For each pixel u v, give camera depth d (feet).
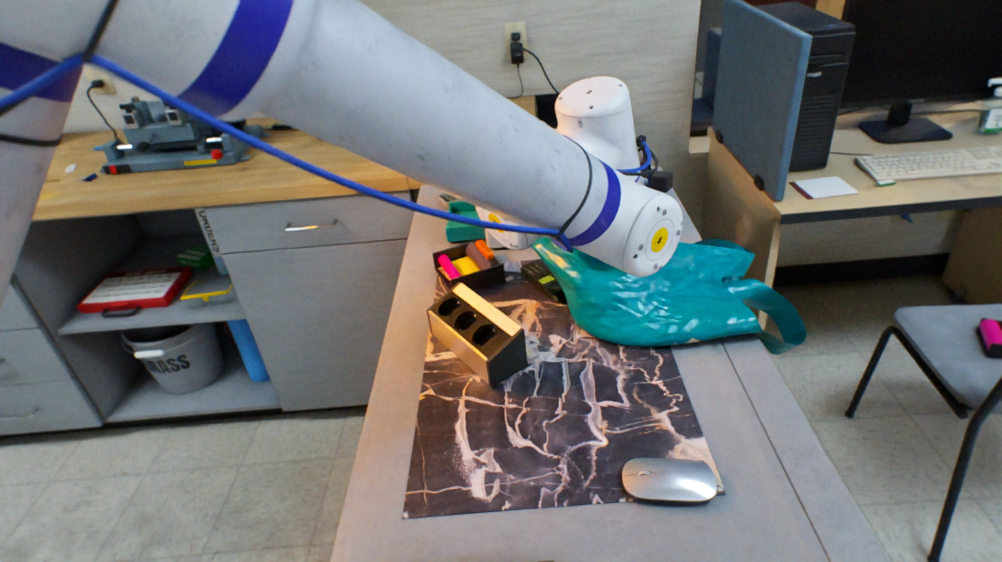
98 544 5.885
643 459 2.503
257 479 6.366
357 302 5.986
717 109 6.703
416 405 2.938
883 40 5.934
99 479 6.549
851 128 6.691
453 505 2.446
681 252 3.411
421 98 1.431
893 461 5.946
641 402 2.831
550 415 2.807
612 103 2.580
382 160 1.530
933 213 7.908
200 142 5.802
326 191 5.312
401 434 2.791
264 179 5.450
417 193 5.454
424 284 3.820
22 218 1.457
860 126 6.634
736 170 6.280
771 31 5.193
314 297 5.940
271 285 5.851
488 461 2.615
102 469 6.662
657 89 6.941
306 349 6.282
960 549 5.184
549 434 2.713
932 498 5.591
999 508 5.468
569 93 2.715
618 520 2.340
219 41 1.083
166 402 6.943
